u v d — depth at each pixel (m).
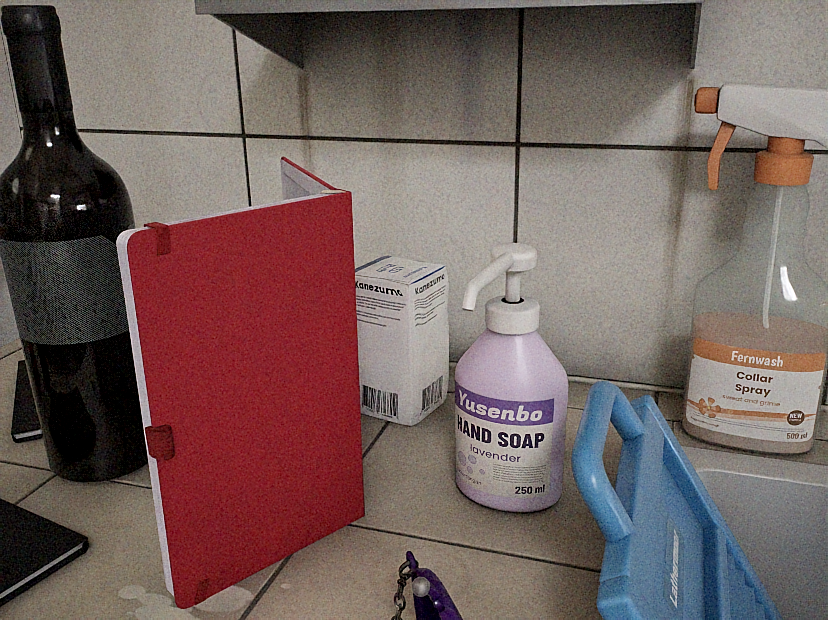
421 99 0.660
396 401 0.623
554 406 0.489
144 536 0.500
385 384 0.623
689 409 0.595
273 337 0.431
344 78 0.675
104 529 0.508
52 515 0.524
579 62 0.612
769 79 0.576
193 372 0.403
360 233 0.718
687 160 0.611
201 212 0.763
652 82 0.601
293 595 0.447
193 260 0.388
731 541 0.509
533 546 0.483
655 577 0.401
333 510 0.495
